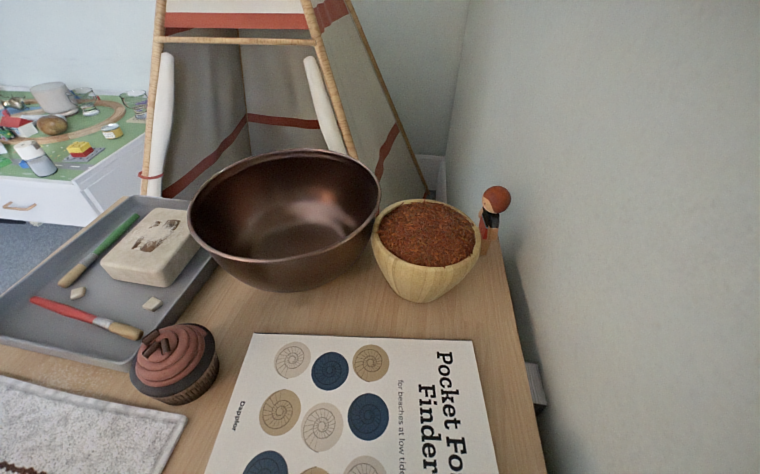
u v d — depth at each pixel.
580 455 0.239
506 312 0.343
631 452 0.189
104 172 1.109
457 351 0.296
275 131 1.425
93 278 0.382
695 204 0.162
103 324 0.323
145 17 1.407
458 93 1.285
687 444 0.154
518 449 0.251
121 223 0.457
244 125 1.395
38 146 1.022
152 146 0.819
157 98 0.770
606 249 0.231
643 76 0.209
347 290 0.367
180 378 0.256
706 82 0.162
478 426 0.250
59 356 0.304
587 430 0.233
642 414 0.183
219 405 0.278
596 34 0.272
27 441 0.256
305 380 0.279
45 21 1.485
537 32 0.420
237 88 1.192
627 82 0.225
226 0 0.684
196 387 0.269
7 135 1.236
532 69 0.426
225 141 1.208
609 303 0.222
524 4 0.490
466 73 1.096
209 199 0.363
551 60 0.364
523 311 0.378
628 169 0.215
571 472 0.249
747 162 0.138
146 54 1.516
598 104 0.259
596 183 0.251
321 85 0.708
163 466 0.244
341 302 0.355
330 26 0.816
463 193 0.916
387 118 1.207
